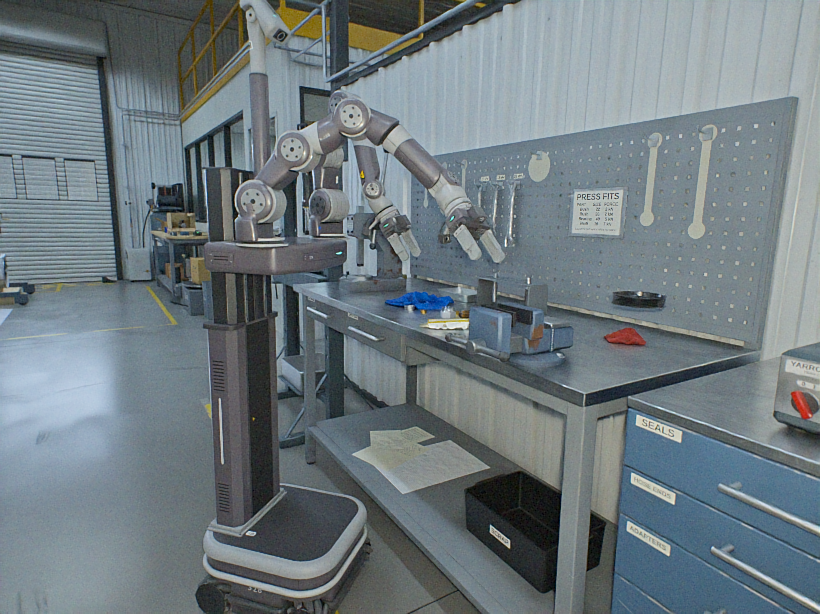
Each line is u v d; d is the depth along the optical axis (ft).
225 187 4.658
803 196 4.140
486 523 5.224
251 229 4.070
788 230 4.223
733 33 4.469
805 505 2.425
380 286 7.388
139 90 28.777
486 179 7.041
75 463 8.253
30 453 8.582
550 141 6.029
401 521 5.693
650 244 5.050
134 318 19.192
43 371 12.846
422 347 5.054
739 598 2.715
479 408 7.875
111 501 7.194
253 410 5.224
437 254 8.509
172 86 29.585
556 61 6.072
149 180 29.622
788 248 4.247
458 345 4.331
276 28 4.510
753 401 3.134
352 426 8.187
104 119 27.854
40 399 10.978
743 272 4.359
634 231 5.413
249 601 4.948
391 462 7.019
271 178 4.055
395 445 7.527
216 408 5.006
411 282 8.311
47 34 25.160
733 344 4.544
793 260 4.228
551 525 5.567
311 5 11.325
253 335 5.132
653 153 4.956
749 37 4.389
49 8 26.286
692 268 4.719
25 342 15.570
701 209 4.611
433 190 4.039
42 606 5.331
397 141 3.965
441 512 5.874
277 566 4.761
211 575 5.117
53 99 26.692
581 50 5.818
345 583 5.191
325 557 4.848
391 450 7.376
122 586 5.598
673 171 4.803
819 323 4.114
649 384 3.574
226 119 20.721
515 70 6.709
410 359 5.409
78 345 15.306
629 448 3.197
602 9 5.547
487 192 7.047
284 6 14.372
